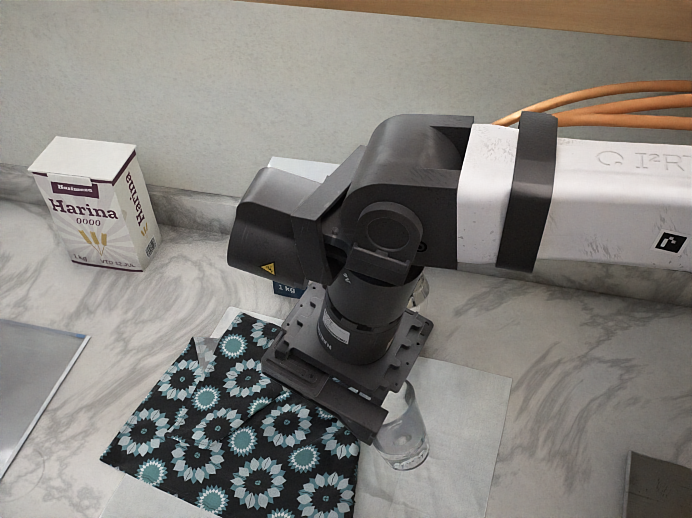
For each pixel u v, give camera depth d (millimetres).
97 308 848
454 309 838
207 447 690
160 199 922
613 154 322
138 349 801
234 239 401
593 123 343
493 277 876
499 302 845
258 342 791
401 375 477
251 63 753
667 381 757
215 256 912
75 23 770
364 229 344
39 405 747
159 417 729
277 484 666
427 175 328
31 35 797
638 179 310
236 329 805
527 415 728
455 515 649
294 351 475
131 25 754
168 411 735
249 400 727
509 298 850
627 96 675
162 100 822
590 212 317
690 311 830
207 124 832
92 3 745
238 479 674
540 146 330
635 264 333
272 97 779
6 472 689
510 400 742
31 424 727
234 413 715
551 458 691
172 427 717
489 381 760
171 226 957
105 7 745
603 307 836
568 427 717
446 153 354
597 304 840
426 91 726
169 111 832
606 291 848
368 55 711
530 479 675
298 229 382
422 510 651
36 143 930
